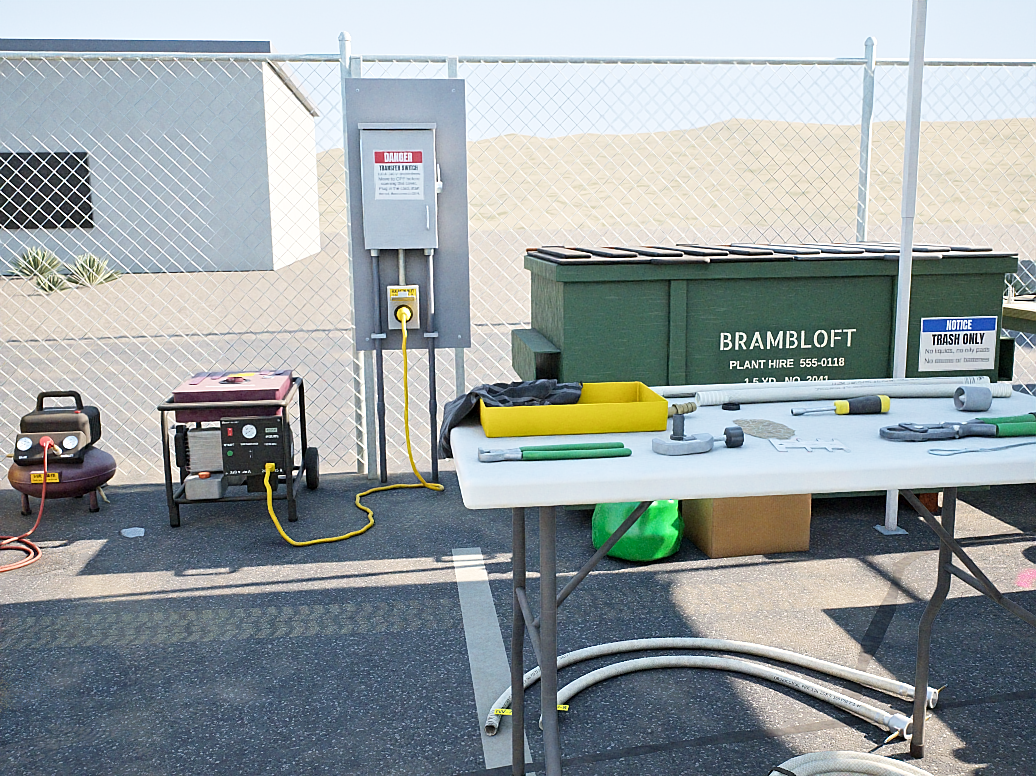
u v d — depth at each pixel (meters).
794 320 3.609
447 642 2.718
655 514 3.274
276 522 3.533
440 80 4.152
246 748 2.186
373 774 2.078
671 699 2.384
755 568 3.256
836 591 3.050
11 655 2.669
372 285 4.264
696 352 3.584
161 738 2.233
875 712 2.245
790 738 2.201
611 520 3.313
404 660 2.611
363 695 2.422
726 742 2.186
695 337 3.574
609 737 2.214
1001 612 2.876
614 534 1.686
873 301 3.633
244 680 2.508
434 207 4.098
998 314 3.702
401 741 2.207
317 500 4.101
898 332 3.488
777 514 3.371
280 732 2.252
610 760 2.120
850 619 2.839
